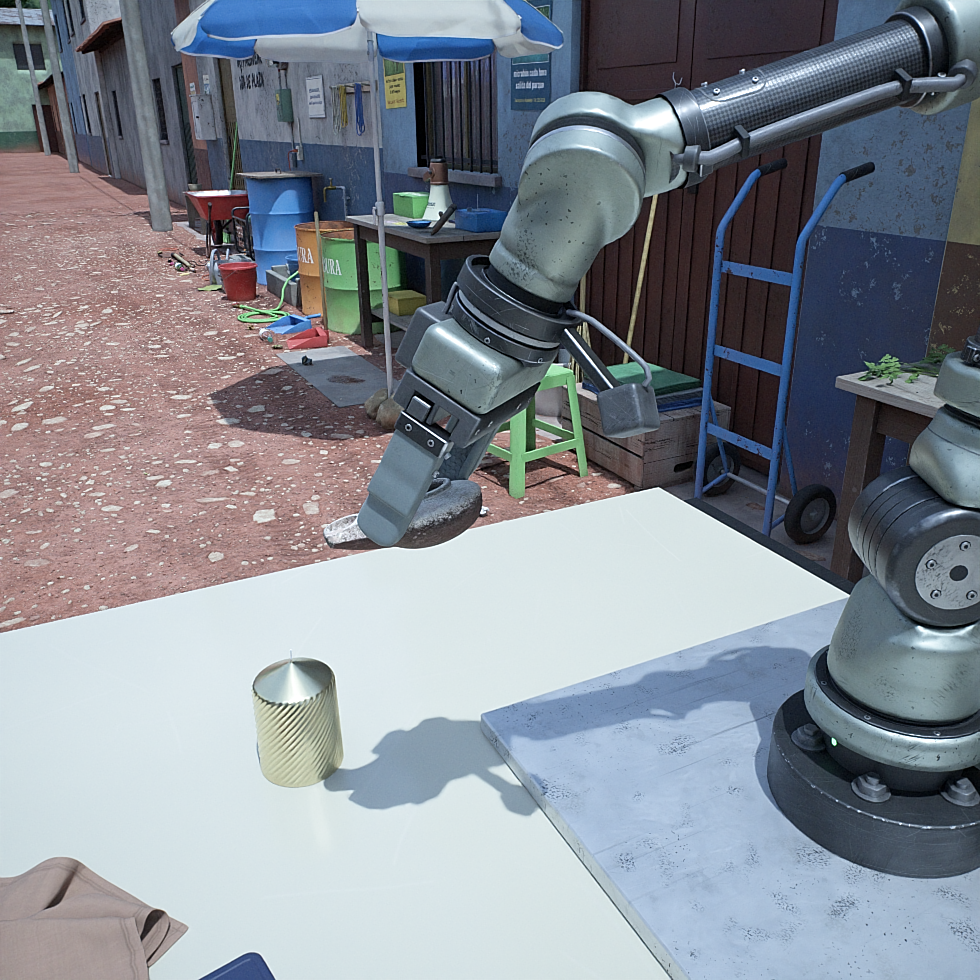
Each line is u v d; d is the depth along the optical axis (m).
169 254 9.225
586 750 0.735
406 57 4.120
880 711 0.607
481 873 0.640
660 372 3.474
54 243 10.210
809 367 2.987
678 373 3.461
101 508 3.166
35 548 2.885
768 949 0.558
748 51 3.052
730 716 0.774
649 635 0.932
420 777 0.734
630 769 0.713
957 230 2.422
